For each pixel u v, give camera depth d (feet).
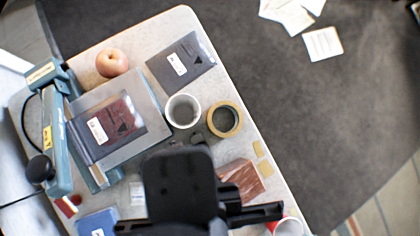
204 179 0.414
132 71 1.621
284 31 4.698
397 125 5.044
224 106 1.864
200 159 0.414
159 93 1.839
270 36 4.640
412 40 5.351
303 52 4.736
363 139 4.848
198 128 1.870
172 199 0.413
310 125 4.654
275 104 4.562
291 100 4.622
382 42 5.129
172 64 1.821
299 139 4.597
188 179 0.413
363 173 4.800
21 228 1.287
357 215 4.706
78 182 1.697
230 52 4.484
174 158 0.412
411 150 5.088
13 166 1.529
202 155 0.414
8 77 1.939
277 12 4.666
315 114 4.688
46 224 1.580
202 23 4.433
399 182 4.954
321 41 4.825
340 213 4.653
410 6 5.479
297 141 4.587
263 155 1.938
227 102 1.760
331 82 4.799
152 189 0.411
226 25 4.507
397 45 5.218
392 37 5.206
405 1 5.451
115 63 1.578
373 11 5.157
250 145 1.929
